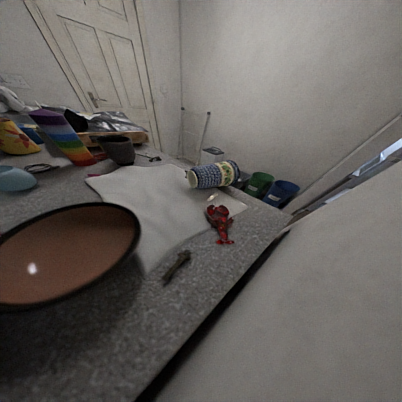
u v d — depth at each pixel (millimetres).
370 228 95
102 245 163
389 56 722
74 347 112
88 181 294
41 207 231
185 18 1263
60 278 128
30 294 107
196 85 1584
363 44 751
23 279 119
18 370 100
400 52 697
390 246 71
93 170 354
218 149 1934
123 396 96
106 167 375
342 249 98
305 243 159
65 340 114
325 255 107
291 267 133
